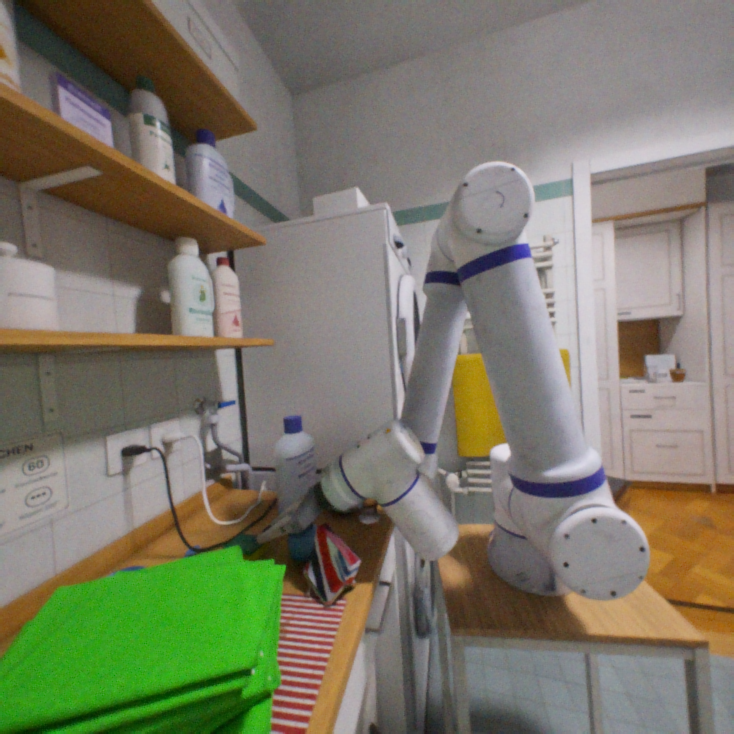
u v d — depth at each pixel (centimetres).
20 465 57.1
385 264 97.8
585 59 137.2
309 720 38.6
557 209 141.9
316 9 131.1
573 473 53.9
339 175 167.4
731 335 255.5
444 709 99.8
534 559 71.9
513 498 68.9
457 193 53.4
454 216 54.6
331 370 104.0
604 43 135.3
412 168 157.5
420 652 112.4
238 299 94.7
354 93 163.4
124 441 74.2
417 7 132.9
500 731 112.3
